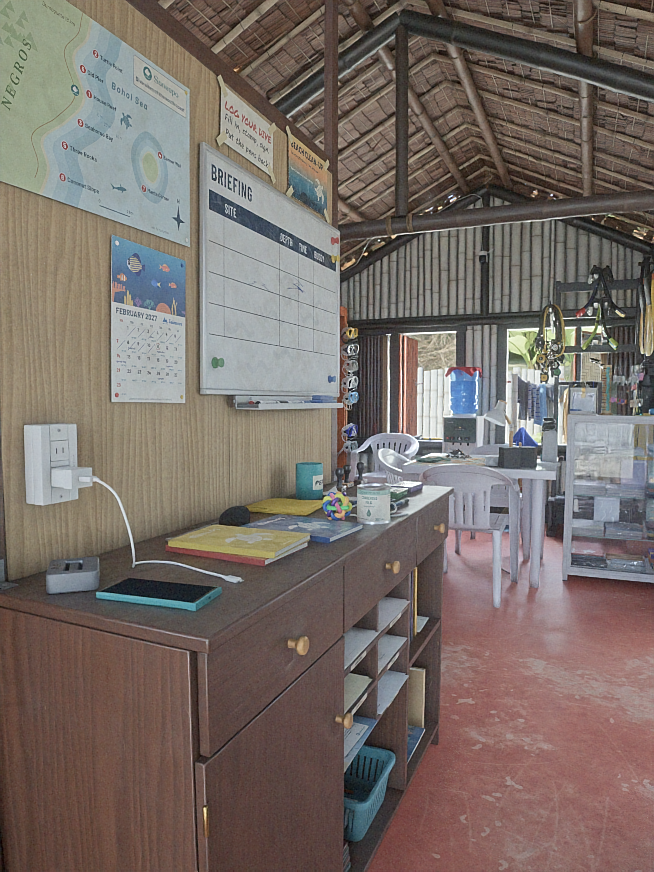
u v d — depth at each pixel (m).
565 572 3.647
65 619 0.751
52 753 0.780
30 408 0.892
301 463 1.645
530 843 1.442
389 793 1.536
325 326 1.851
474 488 3.232
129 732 0.719
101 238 1.011
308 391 1.754
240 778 0.750
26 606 0.780
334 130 1.900
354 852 1.323
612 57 2.731
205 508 1.318
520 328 5.389
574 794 1.629
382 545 1.252
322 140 3.974
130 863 0.735
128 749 0.721
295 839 0.904
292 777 0.889
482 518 3.267
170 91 1.150
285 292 1.605
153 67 1.101
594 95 3.154
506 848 1.427
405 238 5.739
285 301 1.607
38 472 0.870
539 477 3.401
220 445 1.365
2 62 0.810
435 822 1.528
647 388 3.855
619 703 2.138
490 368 5.552
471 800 1.616
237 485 1.436
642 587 3.504
